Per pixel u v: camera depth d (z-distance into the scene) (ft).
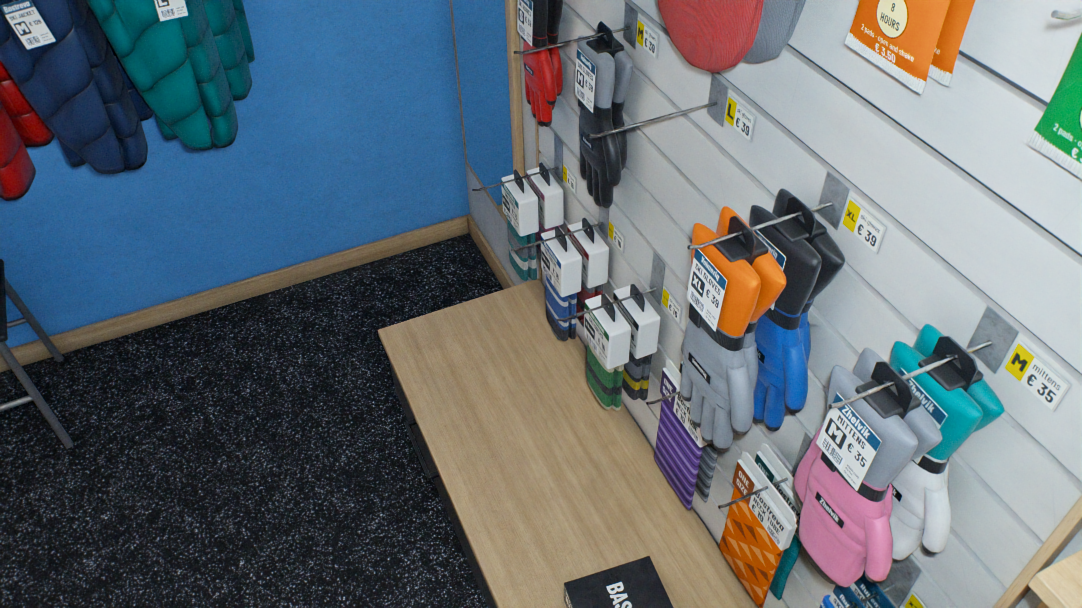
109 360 7.949
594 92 4.416
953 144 2.640
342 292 8.550
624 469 5.797
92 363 7.926
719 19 2.936
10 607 6.201
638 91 4.491
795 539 4.156
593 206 5.578
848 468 2.795
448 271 8.744
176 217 7.641
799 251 3.175
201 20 5.187
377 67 7.512
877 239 3.090
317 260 8.566
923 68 2.400
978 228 2.650
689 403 4.469
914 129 2.772
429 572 6.343
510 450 5.930
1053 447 2.638
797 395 3.508
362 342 8.049
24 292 7.489
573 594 4.932
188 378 7.769
